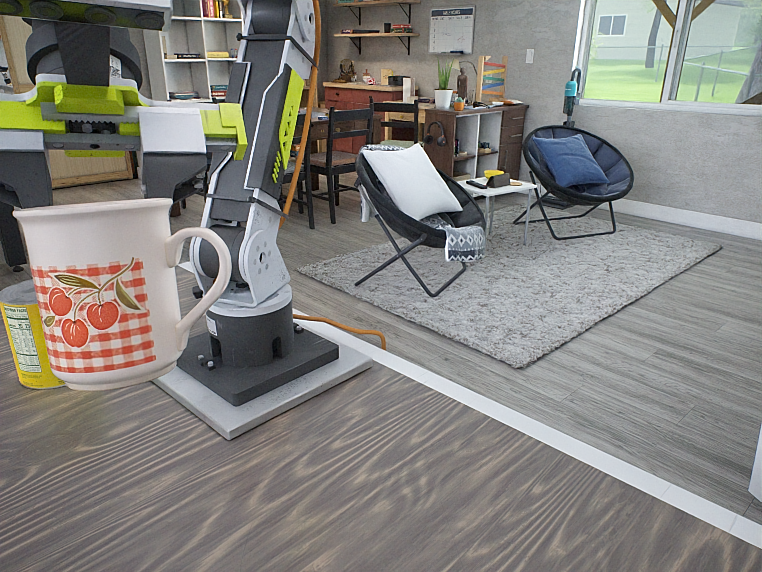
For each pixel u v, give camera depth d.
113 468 0.515
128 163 5.862
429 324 2.821
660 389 2.326
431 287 3.253
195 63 5.788
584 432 2.060
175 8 5.624
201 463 0.521
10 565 0.420
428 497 0.483
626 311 3.018
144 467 0.516
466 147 4.985
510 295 3.169
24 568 0.417
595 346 2.658
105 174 5.740
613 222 4.261
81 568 0.417
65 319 0.294
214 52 5.786
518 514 0.467
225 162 0.596
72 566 0.418
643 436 2.042
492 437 0.559
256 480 0.501
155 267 0.309
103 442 0.548
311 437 0.556
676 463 1.912
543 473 0.512
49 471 0.511
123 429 0.567
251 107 0.601
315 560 0.423
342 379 0.646
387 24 5.953
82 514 0.464
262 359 0.625
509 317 2.884
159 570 0.415
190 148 0.368
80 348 0.296
